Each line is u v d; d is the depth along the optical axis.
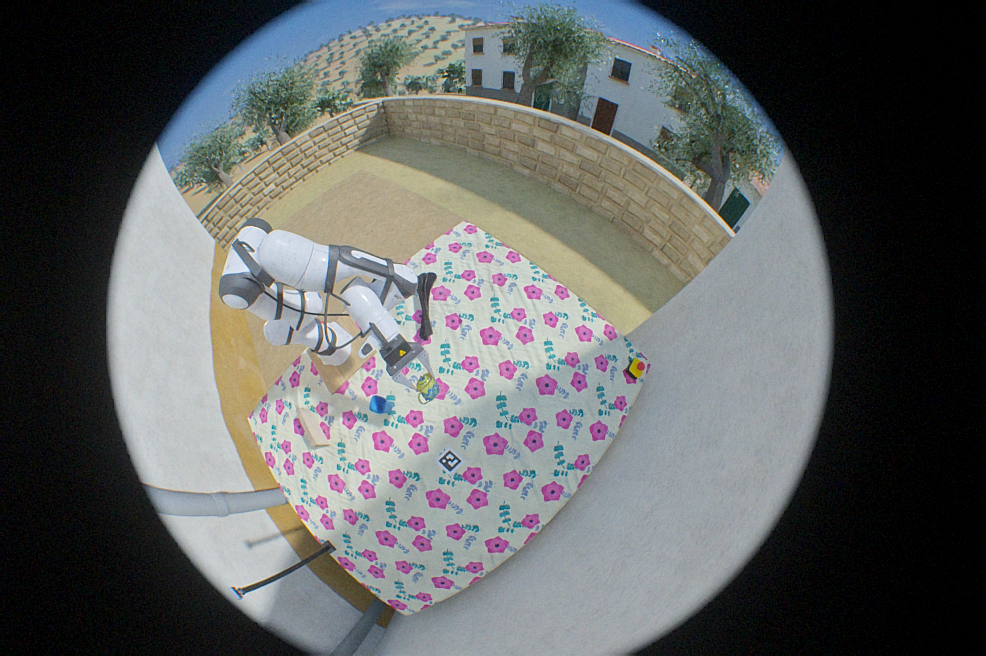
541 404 0.826
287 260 0.332
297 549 0.560
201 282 1.182
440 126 3.258
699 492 0.243
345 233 2.500
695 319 0.793
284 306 0.466
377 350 0.924
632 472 0.588
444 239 1.190
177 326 0.648
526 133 2.439
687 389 0.598
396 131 4.058
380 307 0.540
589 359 0.898
